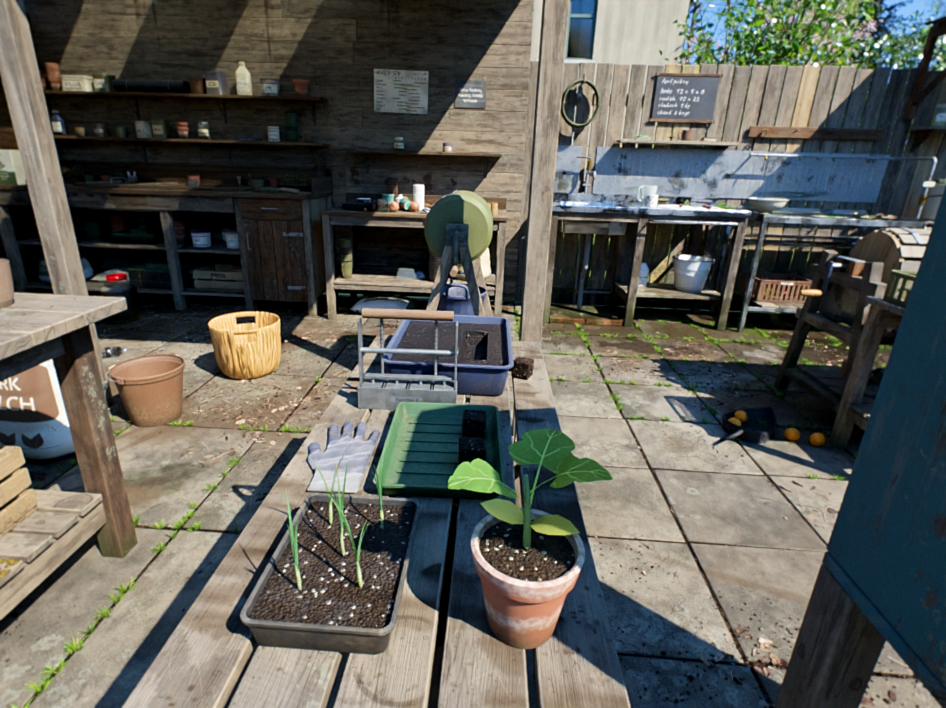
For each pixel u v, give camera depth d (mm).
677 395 2752
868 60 4975
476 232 2289
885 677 1240
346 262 3786
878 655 621
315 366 2987
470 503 841
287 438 2213
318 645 571
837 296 2504
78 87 3914
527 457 602
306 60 3908
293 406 2500
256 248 3783
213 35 3891
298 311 4049
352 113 4013
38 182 1981
